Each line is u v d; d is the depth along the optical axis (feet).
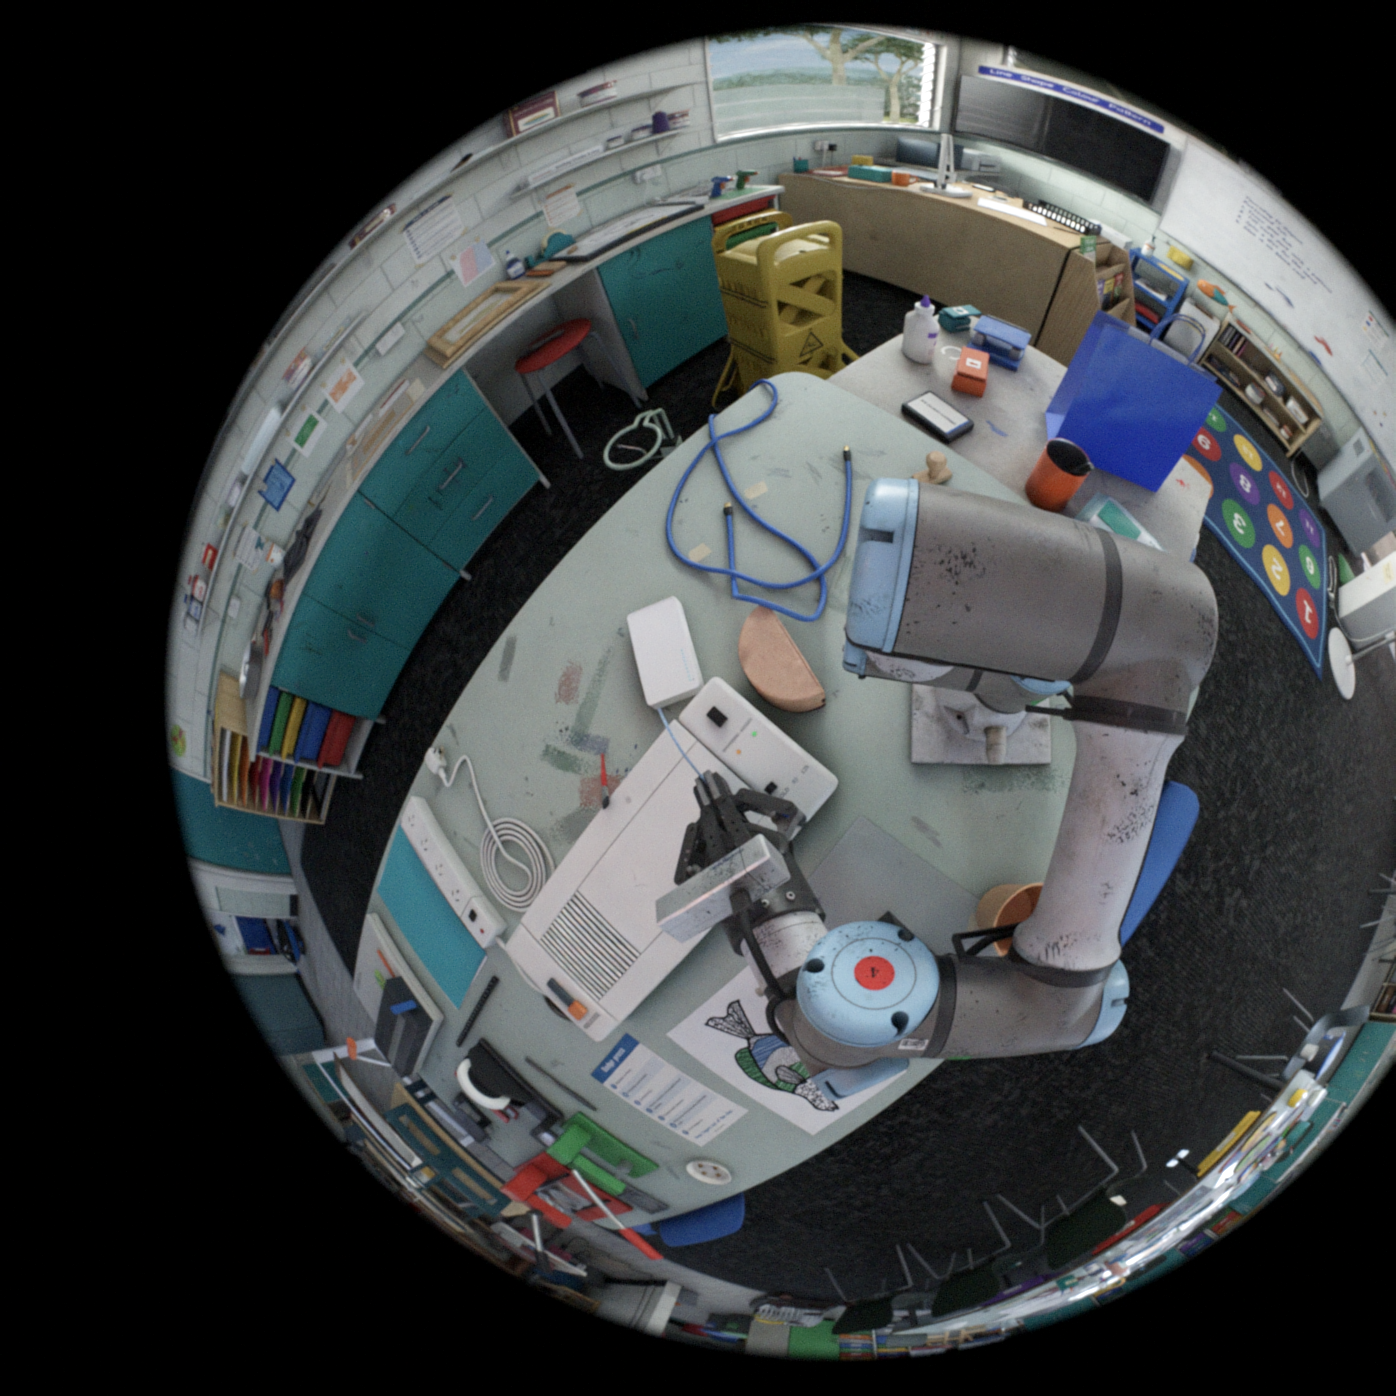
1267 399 5.155
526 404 4.791
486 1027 1.547
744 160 3.100
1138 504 2.296
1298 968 3.282
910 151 3.584
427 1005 1.439
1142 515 2.279
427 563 3.693
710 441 2.213
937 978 0.609
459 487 3.505
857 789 1.894
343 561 2.425
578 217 2.558
